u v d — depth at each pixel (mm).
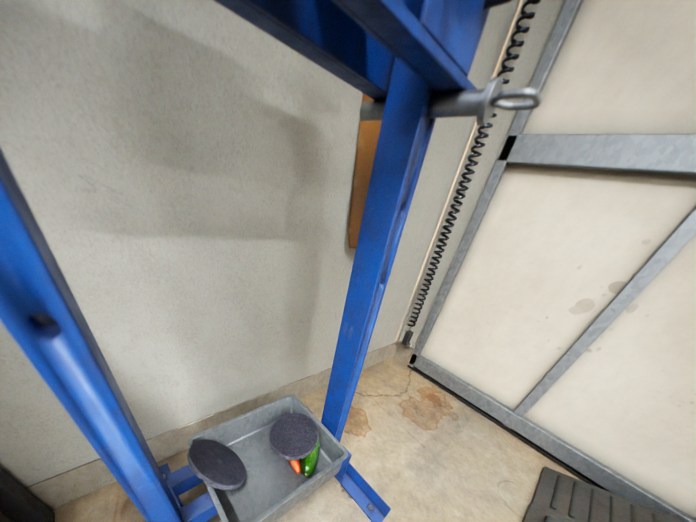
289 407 727
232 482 500
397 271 1038
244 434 654
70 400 228
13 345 407
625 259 724
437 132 768
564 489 860
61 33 293
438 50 239
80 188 365
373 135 596
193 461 470
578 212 765
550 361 926
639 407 789
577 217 770
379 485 794
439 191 933
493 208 920
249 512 514
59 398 221
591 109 691
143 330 523
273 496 548
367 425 997
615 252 734
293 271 693
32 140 318
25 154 321
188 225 476
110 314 471
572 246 796
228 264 565
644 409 782
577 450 931
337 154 595
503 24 711
